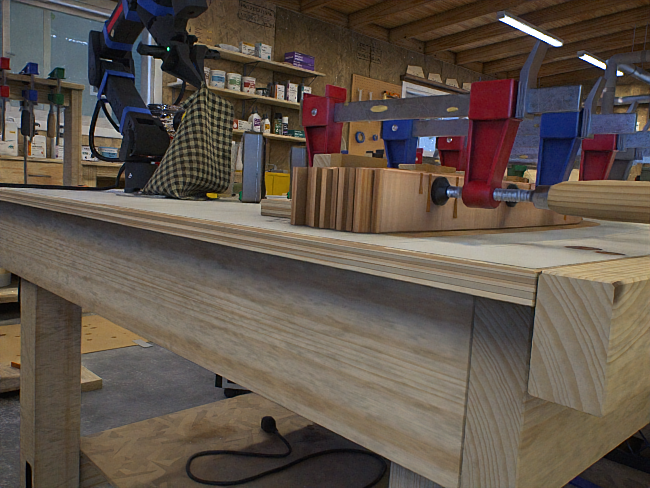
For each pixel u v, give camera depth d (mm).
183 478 1097
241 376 542
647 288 286
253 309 525
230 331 553
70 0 3737
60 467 1166
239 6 4619
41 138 3607
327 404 457
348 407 440
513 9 5371
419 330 389
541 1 5179
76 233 831
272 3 4863
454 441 371
